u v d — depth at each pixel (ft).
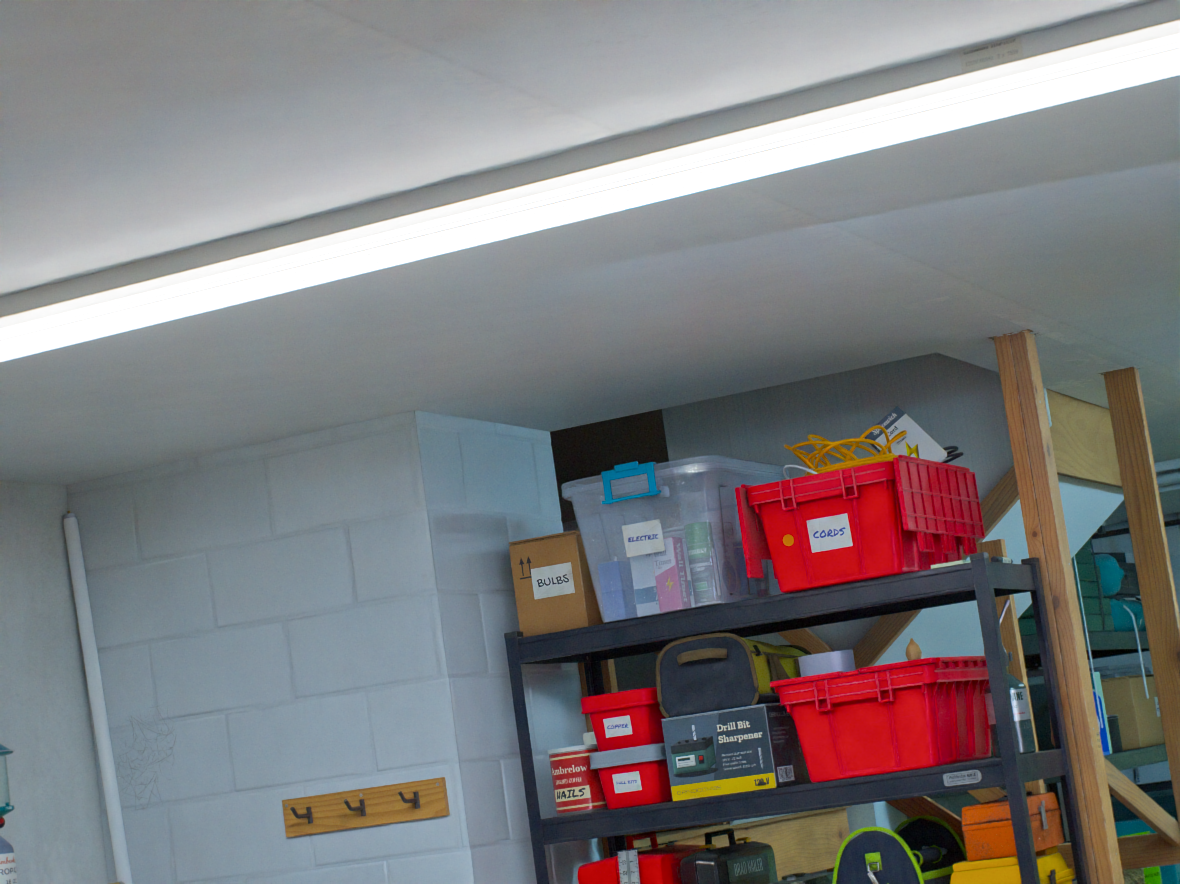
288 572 20.081
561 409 20.680
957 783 18.277
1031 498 19.798
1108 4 11.156
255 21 9.792
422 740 19.444
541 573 20.028
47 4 9.276
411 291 15.225
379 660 19.661
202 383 17.315
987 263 16.857
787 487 18.752
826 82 11.804
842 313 18.001
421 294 15.353
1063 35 11.364
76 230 12.651
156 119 10.922
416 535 19.594
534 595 20.040
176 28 9.747
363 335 16.393
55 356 15.711
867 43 11.250
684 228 14.517
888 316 18.386
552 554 20.002
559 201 12.443
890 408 23.971
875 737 18.547
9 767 19.772
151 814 20.486
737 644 19.154
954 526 19.416
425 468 19.661
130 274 13.517
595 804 19.792
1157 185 15.114
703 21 10.588
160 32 9.768
